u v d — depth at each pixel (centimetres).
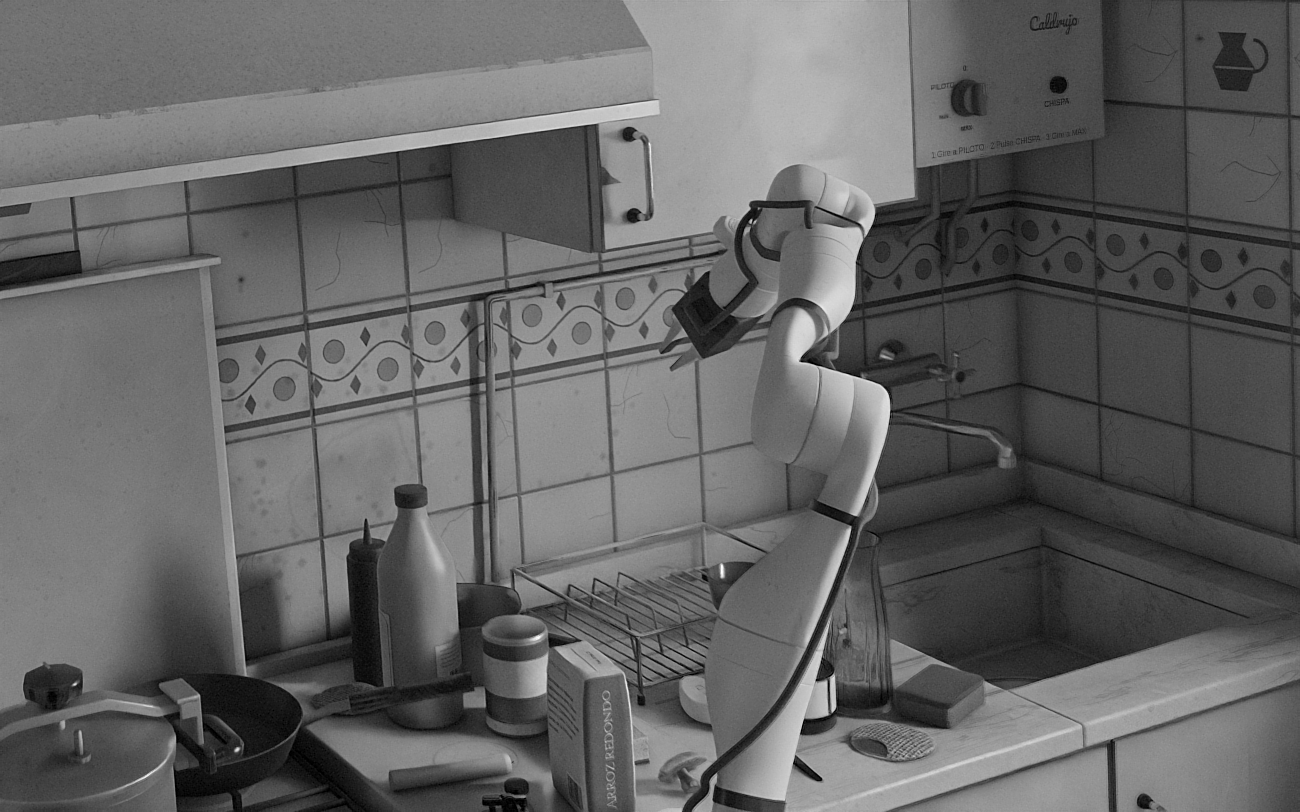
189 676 230.6
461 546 251.4
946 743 210.6
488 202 238.7
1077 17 255.0
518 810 193.8
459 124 194.0
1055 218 276.6
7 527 223.9
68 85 180.8
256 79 186.7
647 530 262.5
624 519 261.0
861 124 230.5
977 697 218.1
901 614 264.8
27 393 224.2
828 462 165.6
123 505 229.3
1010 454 247.5
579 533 258.3
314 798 213.6
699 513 265.7
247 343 237.4
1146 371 265.0
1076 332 275.4
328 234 240.5
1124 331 267.7
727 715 164.0
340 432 243.2
